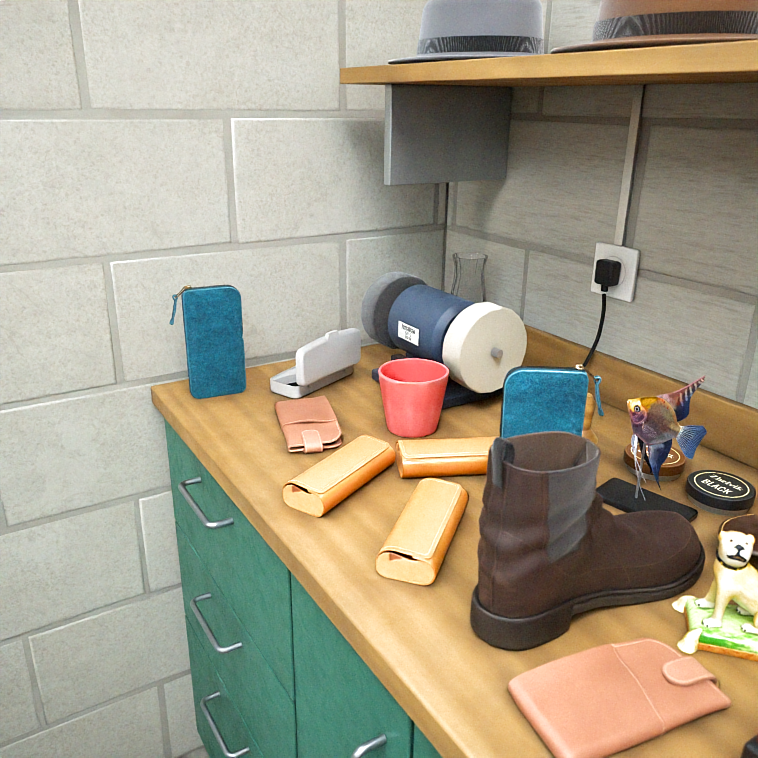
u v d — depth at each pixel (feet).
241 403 3.896
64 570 4.281
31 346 3.784
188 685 5.053
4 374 3.757
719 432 3.370
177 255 4.050
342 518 2.830
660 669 2.026
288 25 3.970
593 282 3.894
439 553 2.472
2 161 3.451
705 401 3.404
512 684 1.953
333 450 3.382
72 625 4.423
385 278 4.235
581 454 2.201
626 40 2.513
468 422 3.694
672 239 3.472
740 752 1.824
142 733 4.972
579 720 1.838
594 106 3.721
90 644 4.532
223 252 4.185
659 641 2.123
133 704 4.855
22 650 4.304
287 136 4.166
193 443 3.535
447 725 1.894
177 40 3.694
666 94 3.358
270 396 3.993
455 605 2.347
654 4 2.431
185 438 3.652
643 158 3.536
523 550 2.027
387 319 4.240
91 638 4.522
